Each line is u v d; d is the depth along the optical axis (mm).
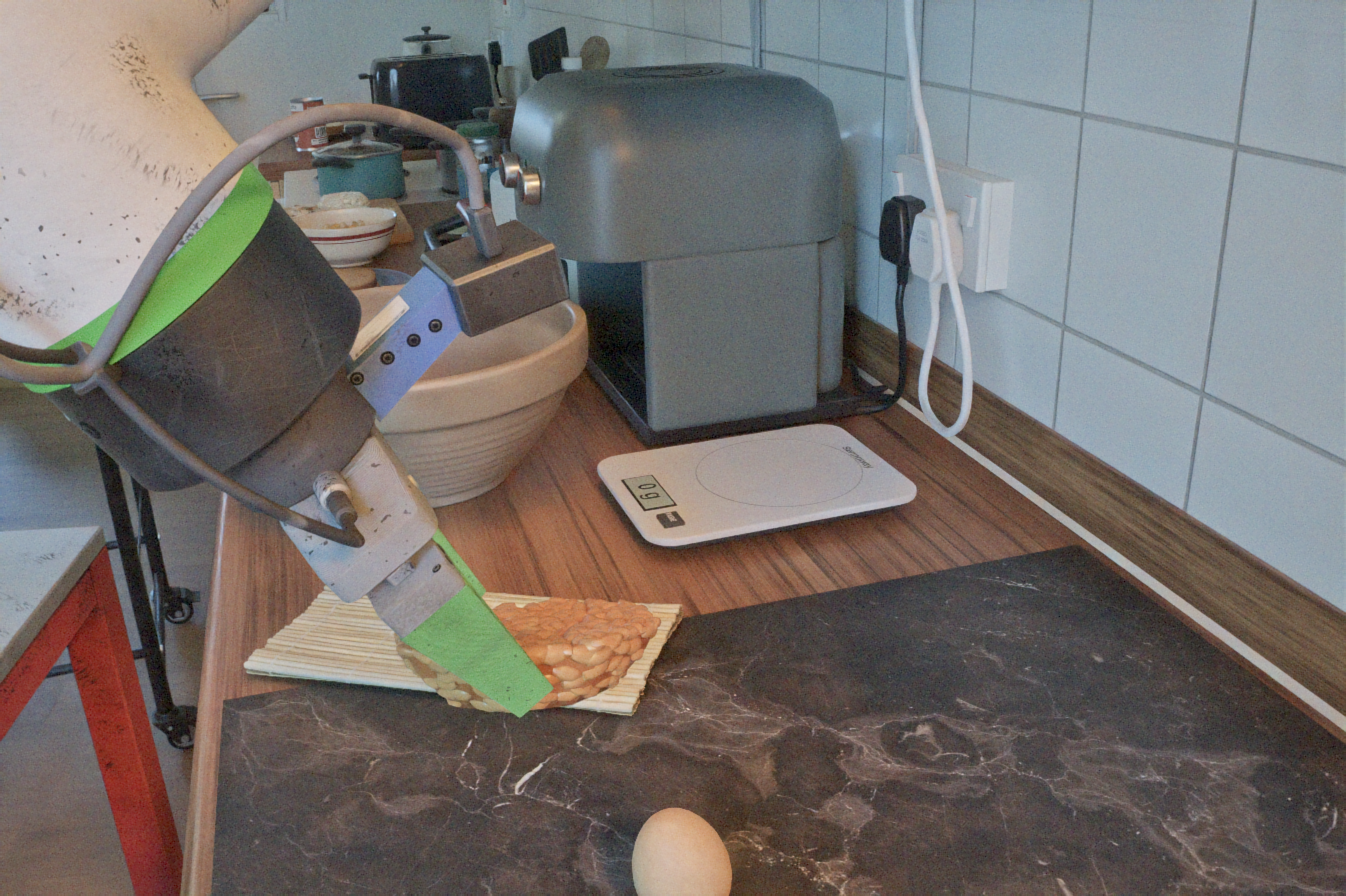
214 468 352
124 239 343
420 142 2666
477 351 1068
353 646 738
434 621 422
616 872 560
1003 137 905
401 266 1667
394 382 441
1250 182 668
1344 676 644
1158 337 765
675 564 844
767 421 1052
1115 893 537
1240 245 683
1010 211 908
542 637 515
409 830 590
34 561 844
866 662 719
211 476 350
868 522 896
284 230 393
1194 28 692
